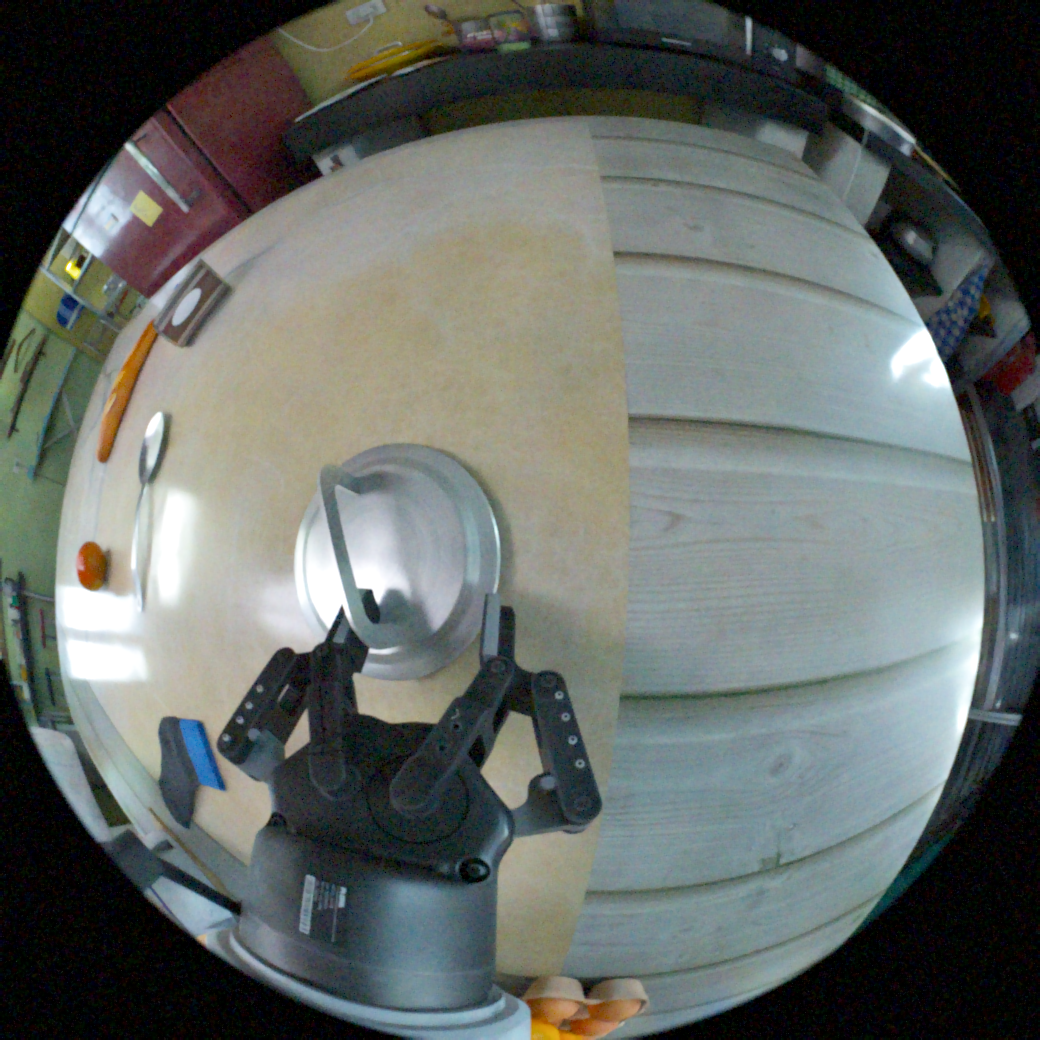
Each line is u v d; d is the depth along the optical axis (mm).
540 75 333
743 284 206
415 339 235
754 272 207
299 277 294
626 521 184
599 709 165
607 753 158
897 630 136
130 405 357
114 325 874
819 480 169
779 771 135
